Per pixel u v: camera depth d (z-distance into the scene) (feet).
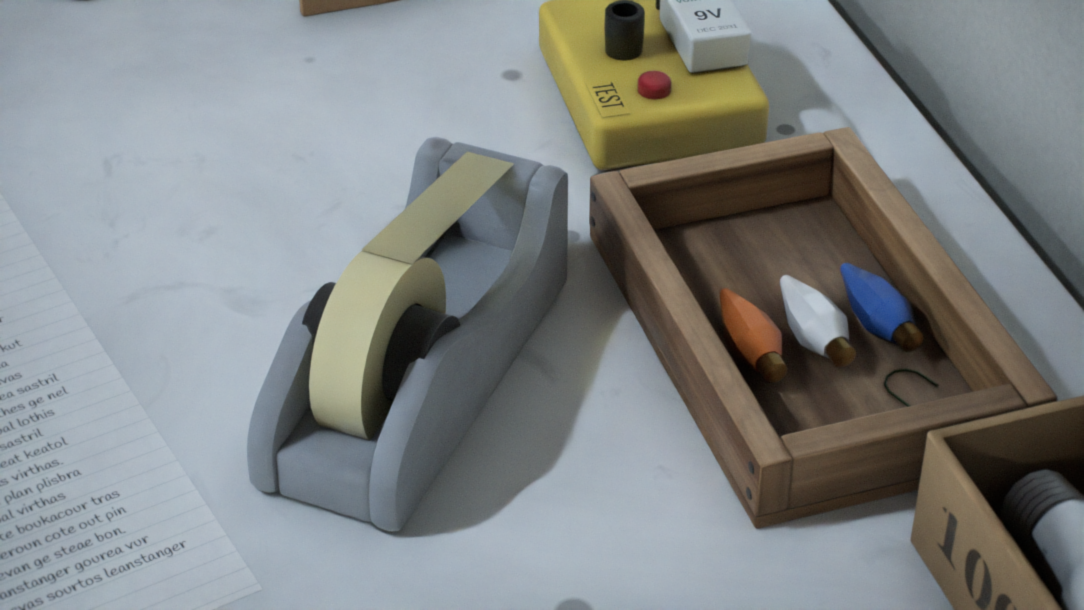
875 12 3.208
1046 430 2.259
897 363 2.518
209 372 2.531
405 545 2.311
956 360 2.502
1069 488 2.236
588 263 2.697
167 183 2.827
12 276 2.671
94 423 2.460
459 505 2.359
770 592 2.259
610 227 2.632
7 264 2.690
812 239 2.705
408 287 2.325
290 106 2.970
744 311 2.505
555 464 2.411
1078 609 2.042
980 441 2.236
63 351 2.559
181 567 2.283
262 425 2.314
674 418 2.471
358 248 2.719
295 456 2.318
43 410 2.477
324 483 2.316
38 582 2.265
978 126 2.956
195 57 3.067
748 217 2.741
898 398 2.464
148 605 2.240
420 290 2.361
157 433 2.447
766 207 2.757
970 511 2.150
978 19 2.894
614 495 2.372
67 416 2.469
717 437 2.388
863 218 2.684
